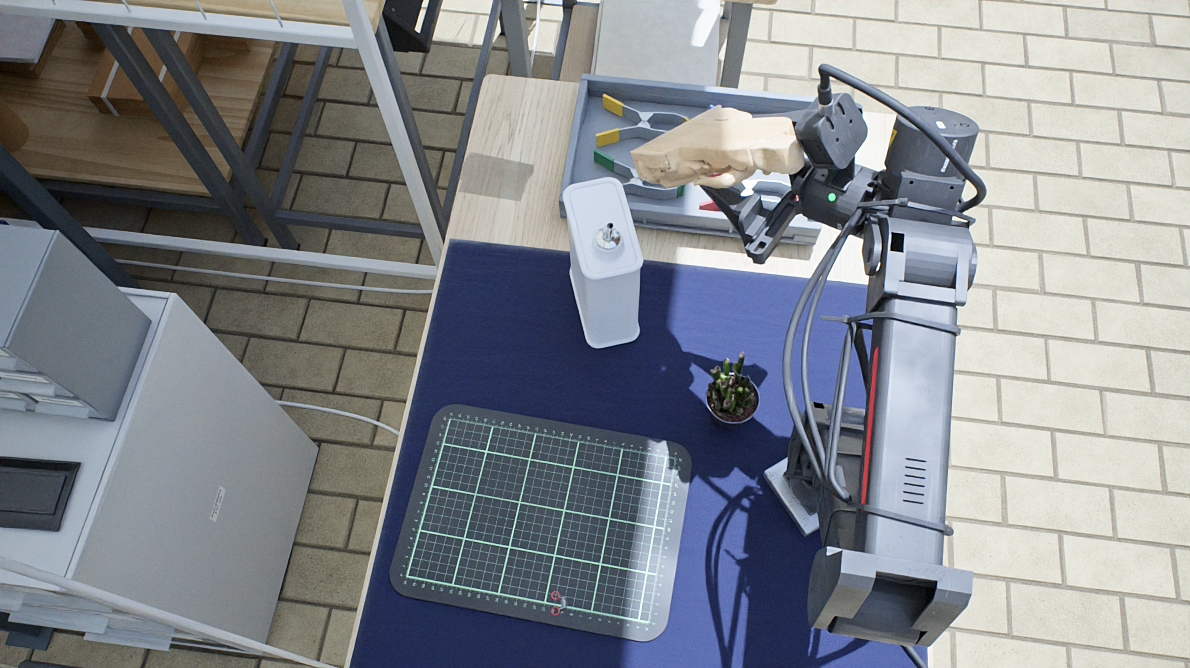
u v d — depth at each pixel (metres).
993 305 1.919
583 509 1.021
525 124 1.244
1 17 1.947
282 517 1.631
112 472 1.101
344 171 2.056
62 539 1.070
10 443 1.118
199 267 1.957
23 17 1.947
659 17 1.983
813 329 1.115
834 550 0.667
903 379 0.650
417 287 1.935
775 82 2.157
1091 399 1.826
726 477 1.039
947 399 0.646
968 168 0.668
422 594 0.984
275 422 1.554
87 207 2.019
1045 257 1.960
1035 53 2.189
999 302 1.916
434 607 0.981
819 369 1.094
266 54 1.970
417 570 0.994
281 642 1.641
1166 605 1.662
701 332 1.114
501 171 1.213
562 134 1.237
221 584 1.423
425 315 1.907
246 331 1.893
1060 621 1.652
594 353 1.103
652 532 1.010
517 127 1.242
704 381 1.088
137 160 1.858
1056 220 1.998
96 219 2.006
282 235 1.894
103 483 1.091
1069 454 1.780
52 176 1.846
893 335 0.660
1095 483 1.758
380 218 2.011
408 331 1.892
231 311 1.912
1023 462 1.773
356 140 2.098
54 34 1.972
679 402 1.077
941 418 0.642
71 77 1.946
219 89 1.932
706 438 1.059
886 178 0.738
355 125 2.109
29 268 0.967
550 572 0.993
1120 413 1.815
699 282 1.142
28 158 1.860
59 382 1.017
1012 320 1.899
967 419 1.814
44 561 1.059
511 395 1.081
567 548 1.003
